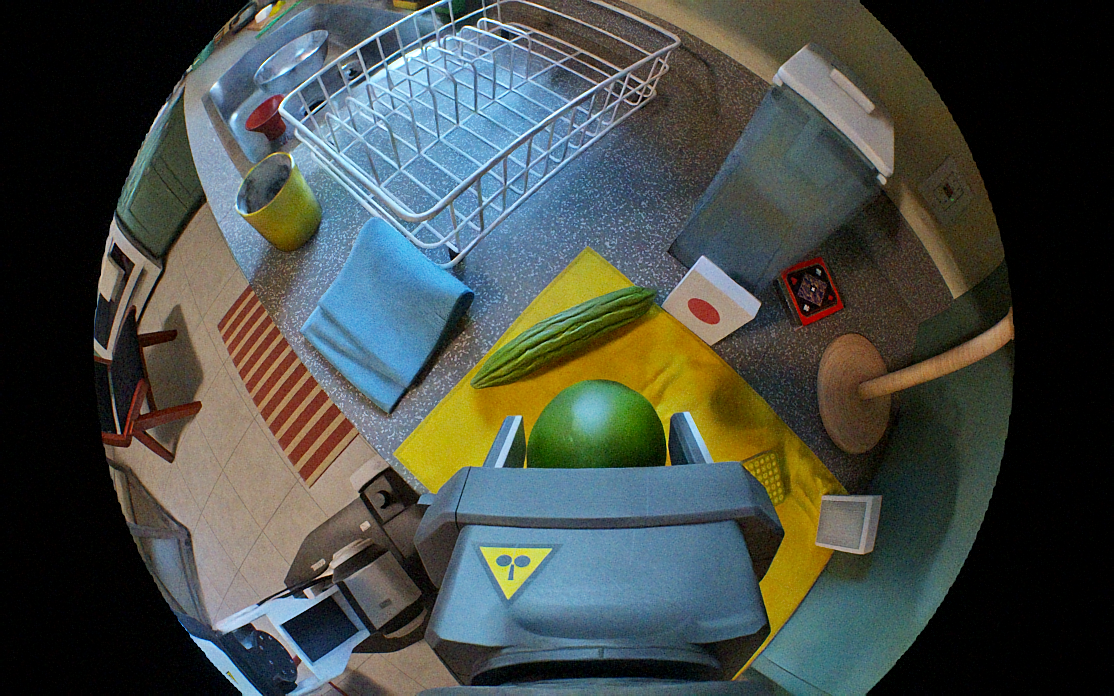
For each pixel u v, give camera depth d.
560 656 0.061
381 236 0.360
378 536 0.987
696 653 0.062
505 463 0.151
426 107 0.453
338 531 0.977
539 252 0.407
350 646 0.440
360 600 0.526
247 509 1.096
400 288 0.356
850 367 0.385
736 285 0.313
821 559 0.343
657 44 0.445
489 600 0.082
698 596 0.077
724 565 0.084
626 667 0.061
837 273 0.435
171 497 1.028
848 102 0.185
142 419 0.782
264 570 1.040
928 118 0.197
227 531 1.054
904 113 0.238
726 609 0.072
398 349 0.362
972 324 0.271
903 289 0.428
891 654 0.115
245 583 1.004
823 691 0.168
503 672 0.066
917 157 0.271
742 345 0.398
